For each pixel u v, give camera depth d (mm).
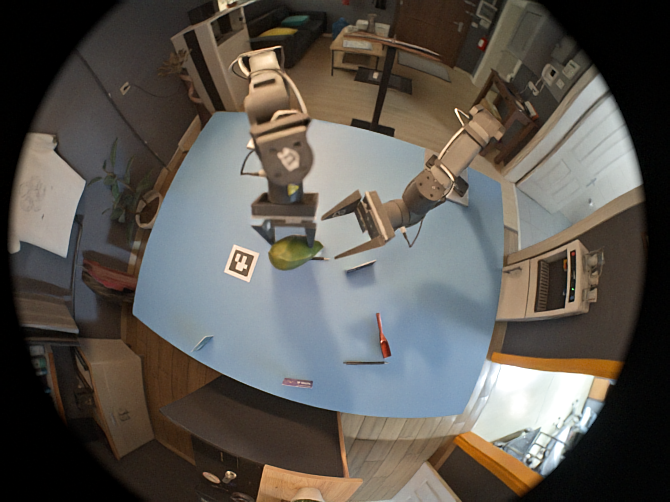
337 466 383
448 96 1959
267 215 338
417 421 1148
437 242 699
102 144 708
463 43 1586
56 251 346
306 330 629
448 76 2108
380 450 1076
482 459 498
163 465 476
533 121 943
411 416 544
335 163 769
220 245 692
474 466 503
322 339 623
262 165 236
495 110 1538
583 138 440
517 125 1296
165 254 681
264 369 594
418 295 656
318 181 750
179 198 738
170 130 1470
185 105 1506
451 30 1454
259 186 745
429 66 2147
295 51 1729
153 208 1313
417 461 997
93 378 406
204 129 829
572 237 650
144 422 807
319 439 552
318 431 613
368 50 1551
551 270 707
